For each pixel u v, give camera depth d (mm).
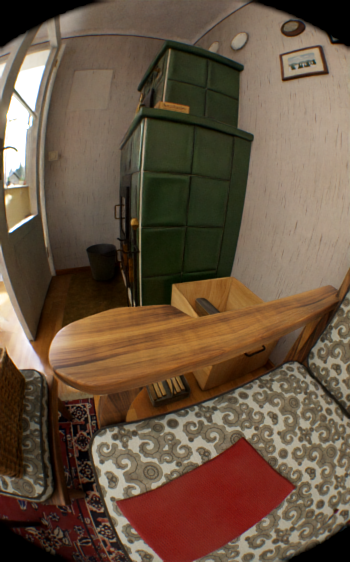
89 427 566
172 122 609
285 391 362
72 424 558
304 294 424
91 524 207
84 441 508
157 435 281
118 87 949
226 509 145
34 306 1008
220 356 264
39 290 1155
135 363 232
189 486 191
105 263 1494
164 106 556
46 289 1339
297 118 467
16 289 763
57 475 230
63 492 197
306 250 639
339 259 503
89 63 689
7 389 271
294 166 586
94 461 222
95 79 826
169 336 281
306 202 589
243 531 98
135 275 801
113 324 292
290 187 640
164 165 707
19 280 814
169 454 247
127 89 987
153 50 765
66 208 1376
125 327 289
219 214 921
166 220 841
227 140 723
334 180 443
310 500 118
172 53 441
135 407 689
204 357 251
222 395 381
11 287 711
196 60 495
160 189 762
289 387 371
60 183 1247
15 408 273
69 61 594
